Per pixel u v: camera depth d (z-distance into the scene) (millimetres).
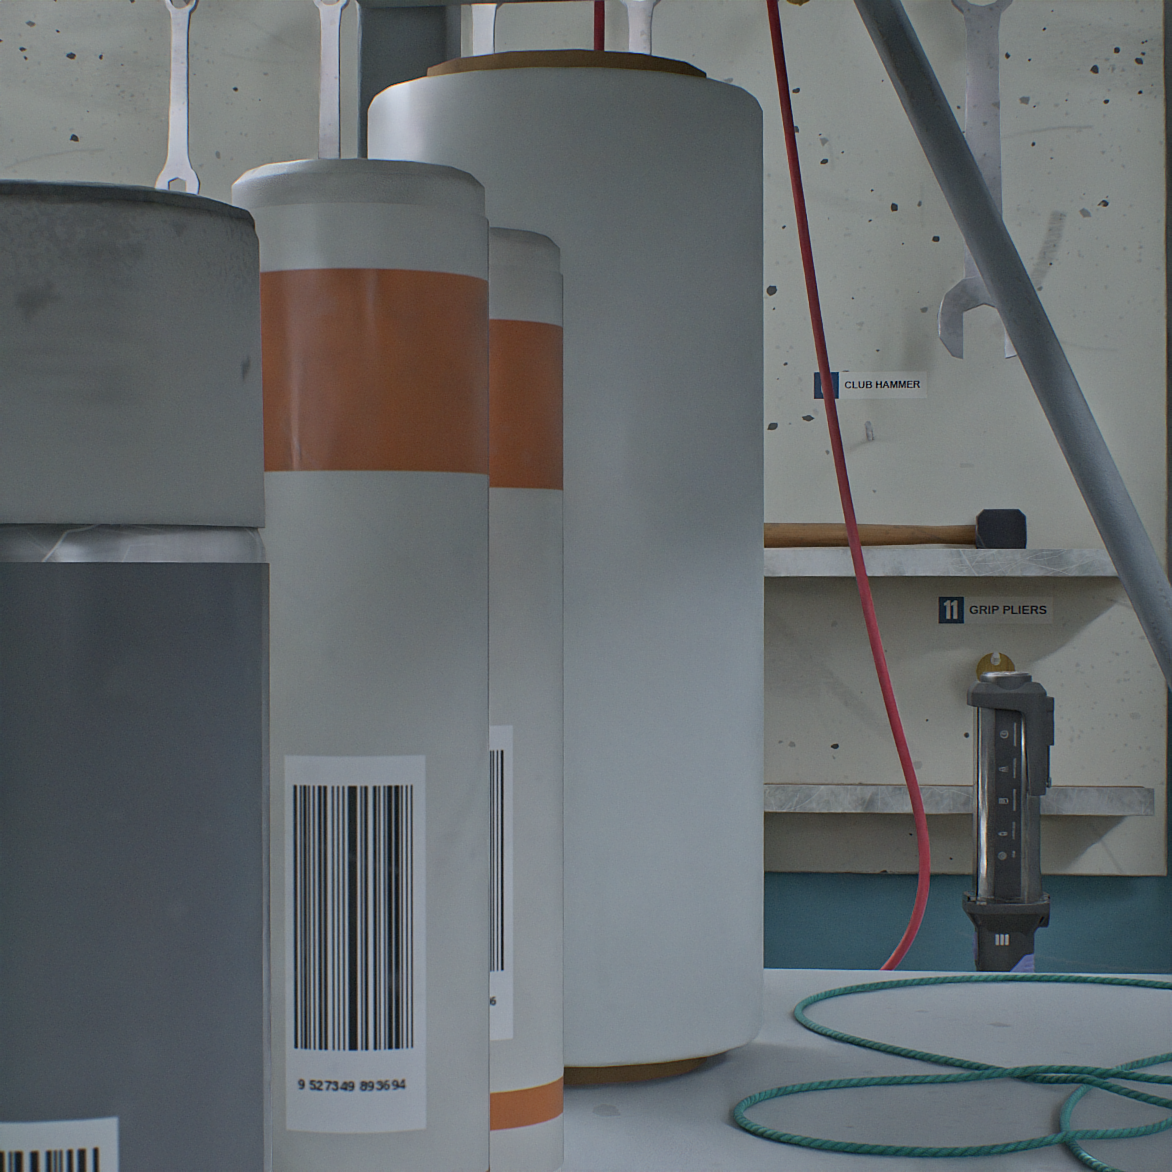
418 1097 506
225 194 2431
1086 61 2319
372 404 502
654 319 751
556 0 996
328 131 2373
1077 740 2322
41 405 340
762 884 795
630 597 749
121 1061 343
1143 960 2368
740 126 774
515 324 606
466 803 514
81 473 341
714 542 763
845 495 995
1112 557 989
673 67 777
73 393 341
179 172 2391
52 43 2455
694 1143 683
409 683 505
